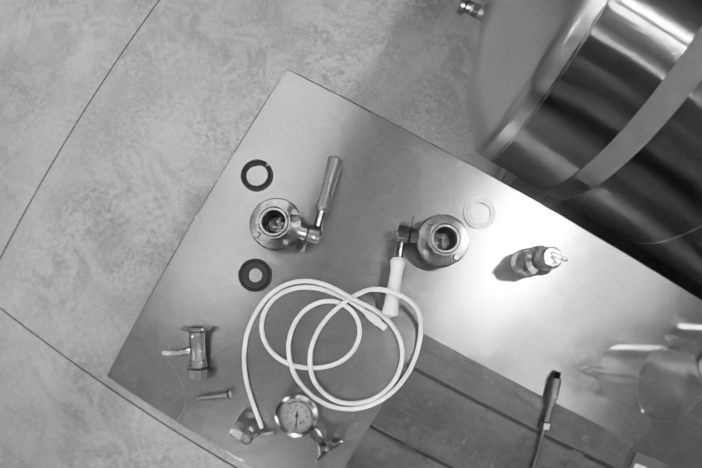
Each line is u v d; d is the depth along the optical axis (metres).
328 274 0.829
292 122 0.865
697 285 1.552
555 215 0.841
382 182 0.850
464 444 0.788
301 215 0.816
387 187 0.848
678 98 0.728
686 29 0.669
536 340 0.812
